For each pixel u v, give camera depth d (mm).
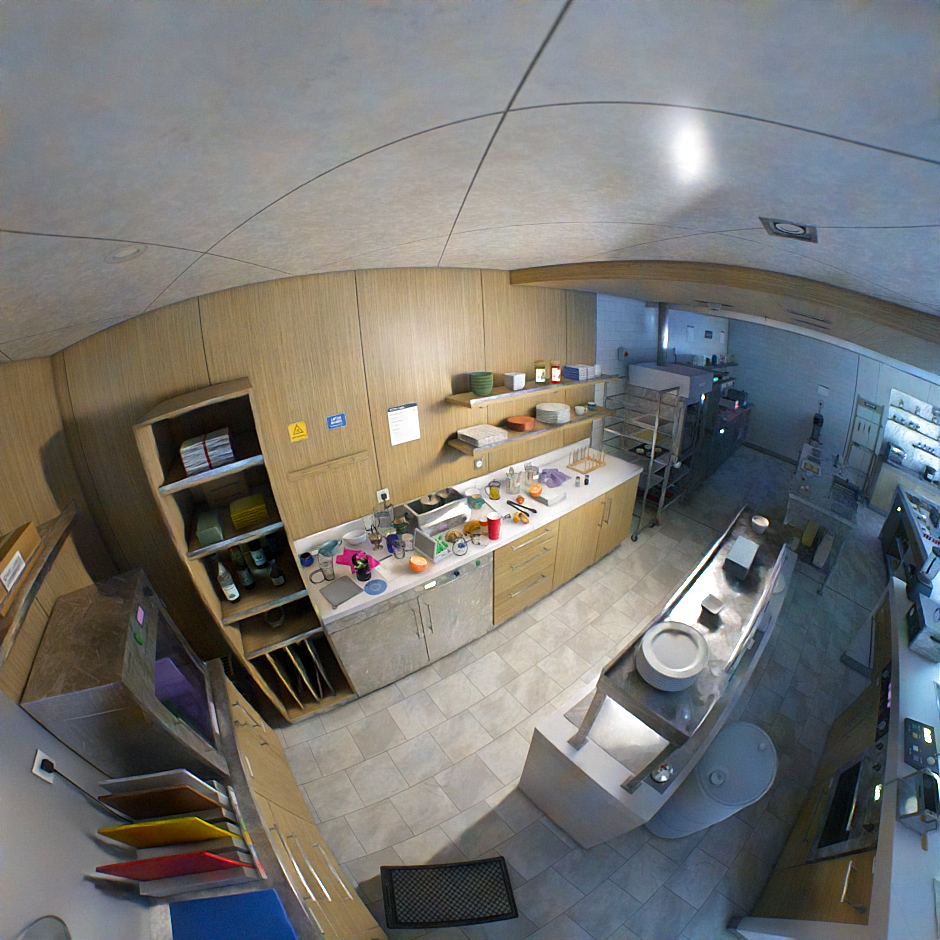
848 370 3291
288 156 377
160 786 536
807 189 241
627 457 3610
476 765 1666
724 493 4243
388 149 436
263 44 101
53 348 792
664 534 3585
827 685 1338
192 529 1457
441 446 2545
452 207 837
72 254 290
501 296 2383
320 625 1797
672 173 435
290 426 1901
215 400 1119
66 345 897
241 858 471
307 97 222
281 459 1935
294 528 2116
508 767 1636
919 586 761
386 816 1344
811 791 675
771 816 744
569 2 81
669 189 524
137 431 959
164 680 962
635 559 3276
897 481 2483
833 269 542
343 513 2284
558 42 142
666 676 693
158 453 1191
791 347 4278
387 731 1897
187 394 1440
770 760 743
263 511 1506
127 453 1366
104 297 655
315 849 888
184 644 1125
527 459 3092
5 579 314
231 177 377
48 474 857
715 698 644
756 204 417
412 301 2047
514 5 94
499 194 729
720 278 1191
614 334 3244
